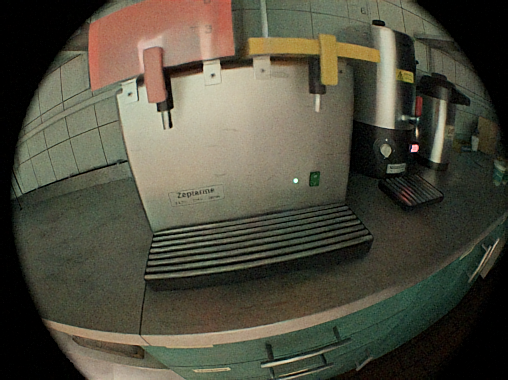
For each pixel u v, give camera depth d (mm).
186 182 375
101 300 291
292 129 364
